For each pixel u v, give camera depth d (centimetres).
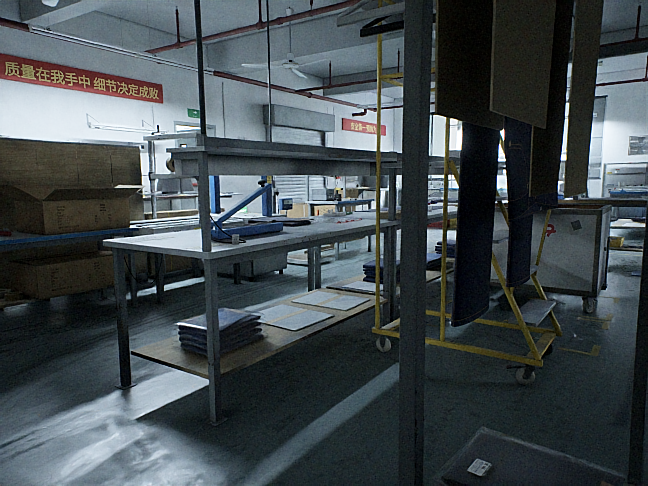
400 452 63.9
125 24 745.3
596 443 206.1
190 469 188.8
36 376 280.4
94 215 395.7
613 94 1162.5
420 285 60.5
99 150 480.5
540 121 25.4
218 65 864.4
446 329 357.0
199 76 201.5
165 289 494.2
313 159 298.8
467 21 21.8
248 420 225.6
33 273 368.0
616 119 1164.5
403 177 59.1
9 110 625.1
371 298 360.0
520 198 87.0
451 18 20.3
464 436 210.8
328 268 600.5
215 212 579.2
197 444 206.1
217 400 222.7
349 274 562.1
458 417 227.1
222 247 223.1
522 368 260.8
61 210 374.2
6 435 217.2
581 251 388.4
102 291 452.4
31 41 641.2
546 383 264.2
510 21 19.5
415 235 59.0
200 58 200.5
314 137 1155.1
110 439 211.5
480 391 254.3
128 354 262.7
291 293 471.7
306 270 588.7
